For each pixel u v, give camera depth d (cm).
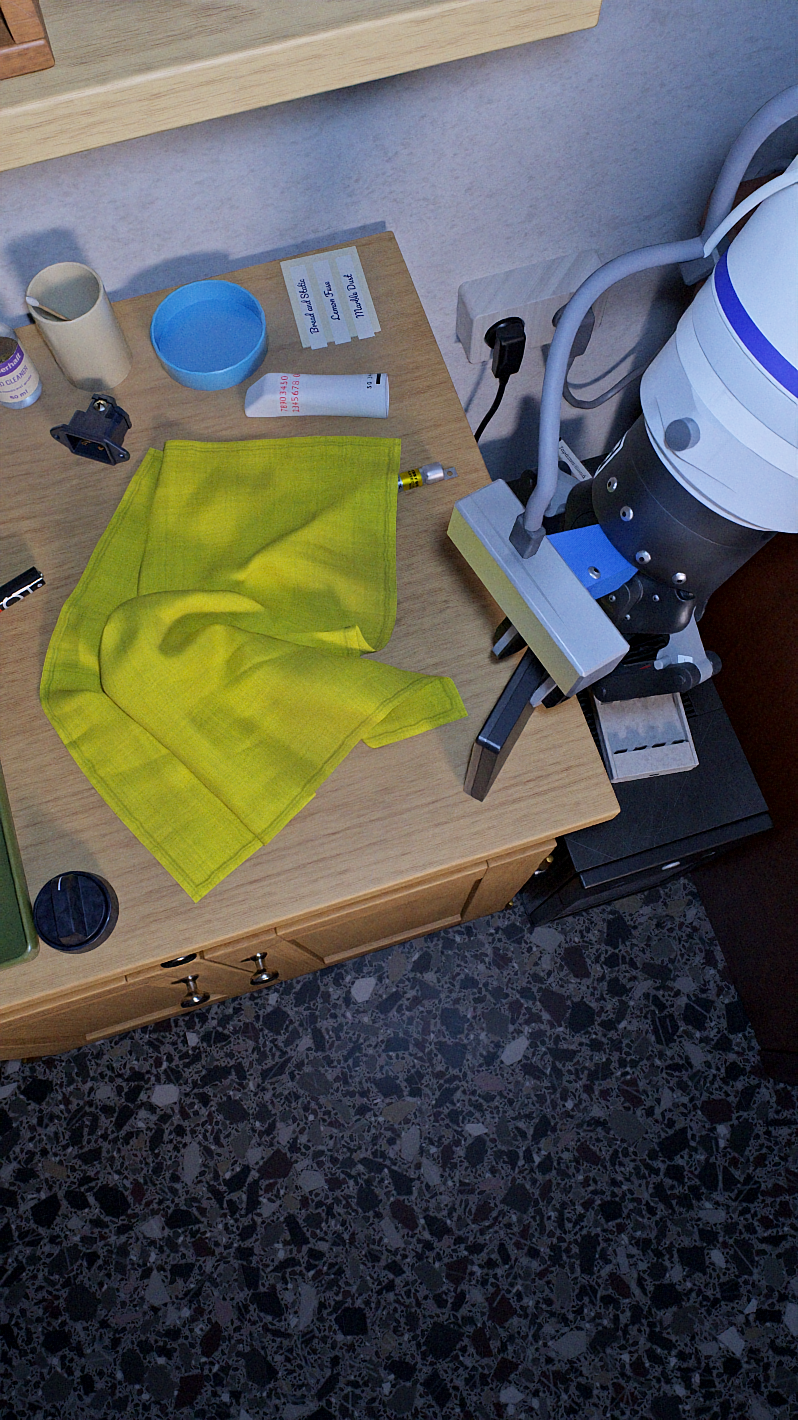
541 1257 118.7
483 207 76.8
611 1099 124.3
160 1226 120.2
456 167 72.2
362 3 28.9
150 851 59.0
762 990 119.1
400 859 59.0
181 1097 124.8
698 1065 125.4
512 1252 118.9
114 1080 125.5
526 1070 125.4
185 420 68.7
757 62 71.6
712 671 43.4
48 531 66.1
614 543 39.9
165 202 67.2
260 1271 118.5
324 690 59.1
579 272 84.3
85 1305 117.5
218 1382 114.9
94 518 66.4
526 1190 121.1
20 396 67.4
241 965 88.7
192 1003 82.2
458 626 63.7
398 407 68.9
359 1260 118.8
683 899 132.0
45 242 67.2
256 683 59.9
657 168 78.6
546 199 78.0
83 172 63.1
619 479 39.0
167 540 64.9
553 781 60.4
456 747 61.1
